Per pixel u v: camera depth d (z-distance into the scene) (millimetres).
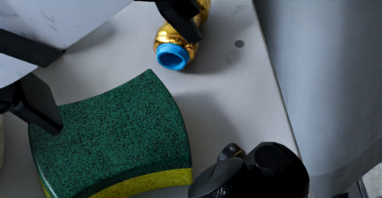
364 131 1333
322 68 1189
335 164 1344
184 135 624
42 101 571
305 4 1114
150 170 618
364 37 1178
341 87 1225
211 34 703
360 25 1155
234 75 683
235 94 674
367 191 1493
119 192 625
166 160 615
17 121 669
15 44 490
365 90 1263
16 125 668
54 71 691
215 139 655
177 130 626
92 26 511
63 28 500
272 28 1186
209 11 715
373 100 1296
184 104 671
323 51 1167
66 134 628
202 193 542
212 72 685
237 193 543
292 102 1247
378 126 1354
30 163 650
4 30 476
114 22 713
